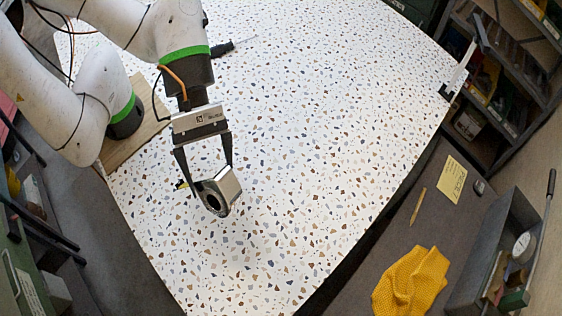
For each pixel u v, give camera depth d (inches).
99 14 18.93
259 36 40.43
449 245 31.60
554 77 46.64
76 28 42.06
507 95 60.10
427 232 32.43
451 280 29.46
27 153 67.96
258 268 26.30
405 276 29.74
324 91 36.26
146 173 30.00
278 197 29.67
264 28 41.32
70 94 19.66
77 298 45.24
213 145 32.01
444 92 37.33
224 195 20.78
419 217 33.33
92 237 59.36
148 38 20.62
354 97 36.12
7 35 12.15
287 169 31.14
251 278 25.82
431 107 36.39
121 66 26.81
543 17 33.67
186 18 18.84
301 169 31.22
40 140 70.49
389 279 29.55
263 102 34.98
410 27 44.49
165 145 31.71
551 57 45.11
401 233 32.36
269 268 26.35
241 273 25.98
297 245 27.50
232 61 37.91
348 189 30.40
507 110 55.70
